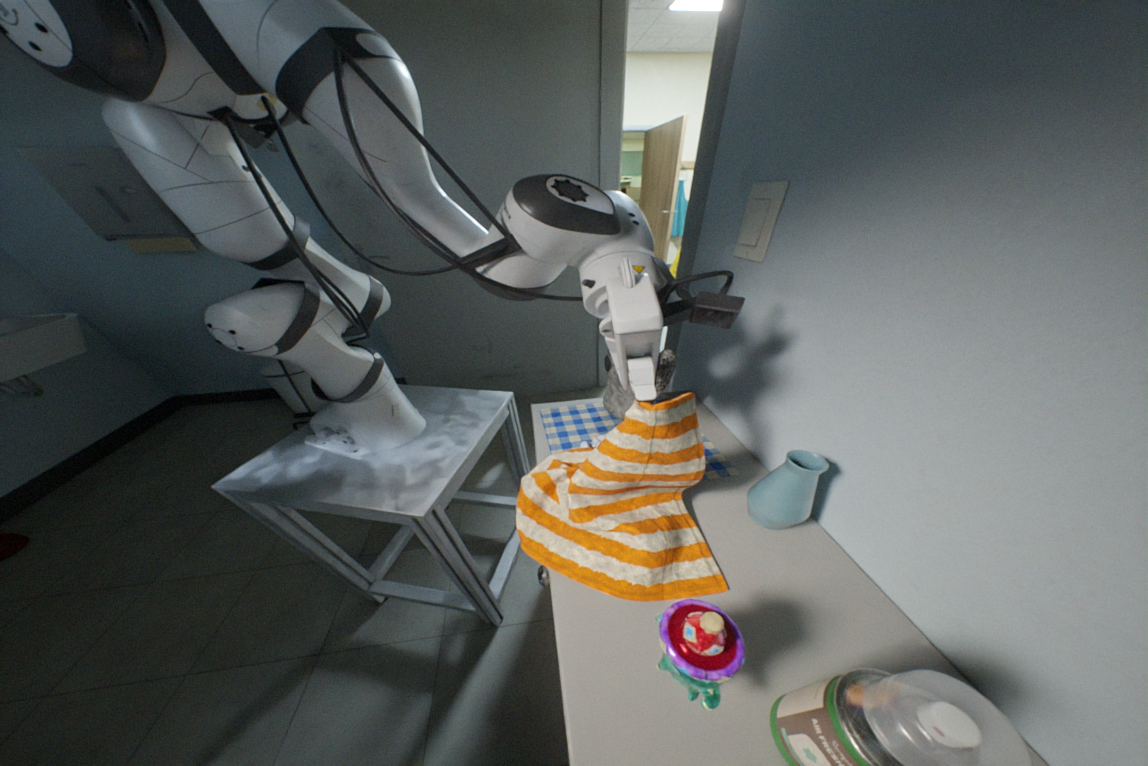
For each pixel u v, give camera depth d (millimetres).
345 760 729
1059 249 208
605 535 393
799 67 363
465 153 1213
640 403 319
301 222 468
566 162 1280
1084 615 220
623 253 348
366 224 1309
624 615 342
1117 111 181
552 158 1265
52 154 1172
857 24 300
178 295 1635
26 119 1189
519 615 972
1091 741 226
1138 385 188
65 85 1149
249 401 2082
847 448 375
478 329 1684
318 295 482
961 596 288
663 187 3944
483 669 863
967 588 283
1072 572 223
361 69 271
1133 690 205
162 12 273
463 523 1254
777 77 393
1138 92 175
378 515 553
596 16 1070
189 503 1376
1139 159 177
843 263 347
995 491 255
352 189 1229
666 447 336
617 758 256
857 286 336
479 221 1365
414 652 900
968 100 238
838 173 338
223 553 1173
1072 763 236
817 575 372
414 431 690
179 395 2000
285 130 1098
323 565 820
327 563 801
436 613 983
